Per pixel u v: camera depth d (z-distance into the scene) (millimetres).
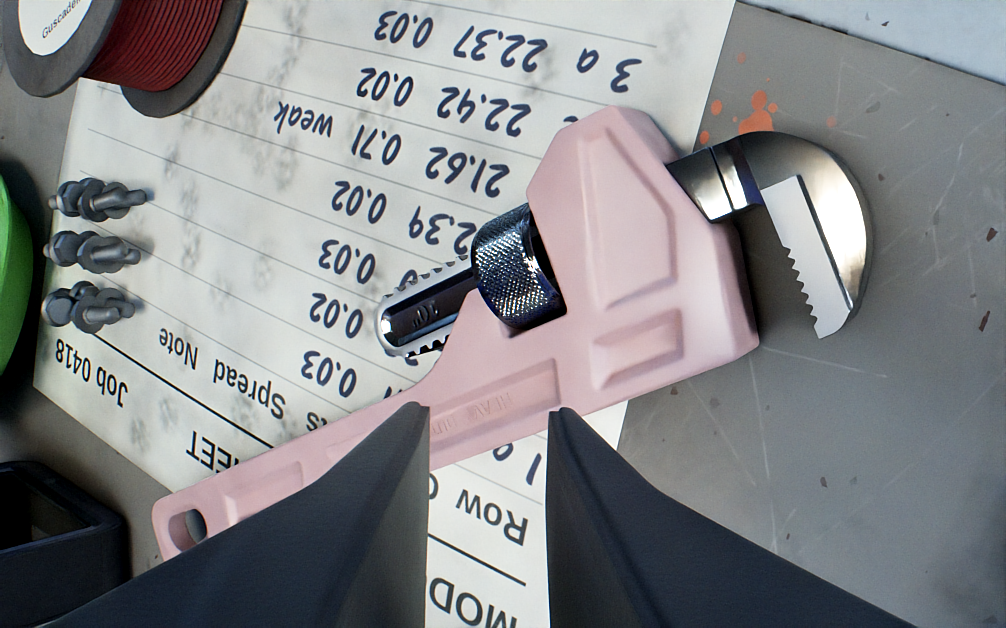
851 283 183
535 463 219
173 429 256
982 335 193
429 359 227
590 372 192
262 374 244
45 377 279
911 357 197
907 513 197
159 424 258
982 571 194
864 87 199
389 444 69
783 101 204
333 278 236
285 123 241
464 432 204
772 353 205
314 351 238
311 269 238
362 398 233
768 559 57
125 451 264
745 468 206
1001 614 193
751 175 185
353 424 209
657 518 62
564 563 73
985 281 193
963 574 195
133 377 262
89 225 269
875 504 199
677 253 186
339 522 51
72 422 274
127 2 209
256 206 244
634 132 185
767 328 205
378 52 232
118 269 257
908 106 197
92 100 270
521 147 220
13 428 287
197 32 239
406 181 229
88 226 270
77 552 239
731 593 51
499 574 222
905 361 197
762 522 205
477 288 196
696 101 208
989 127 193
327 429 211
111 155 266
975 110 193
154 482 260
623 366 194
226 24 244
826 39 201
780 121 204
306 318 239
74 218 272
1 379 290
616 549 56
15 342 261
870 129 199
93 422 270
